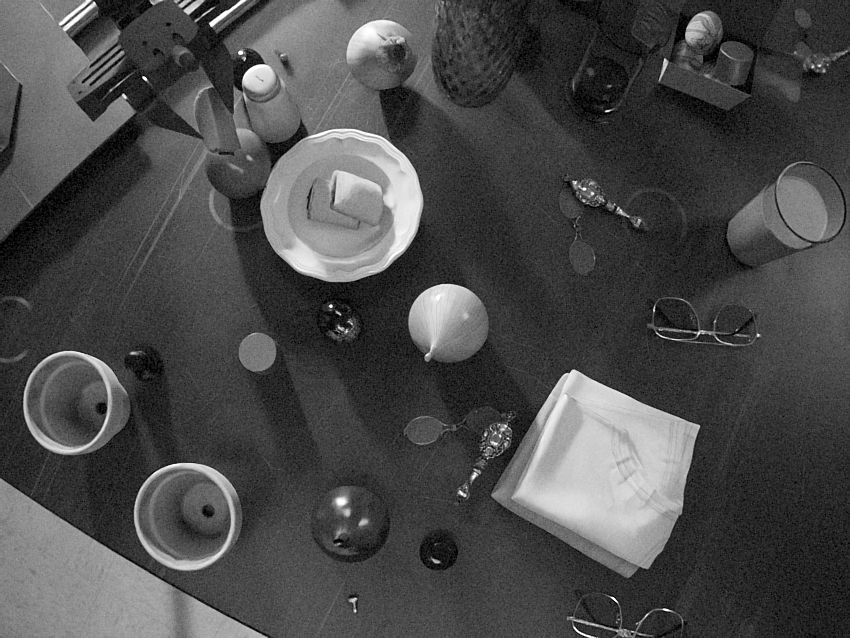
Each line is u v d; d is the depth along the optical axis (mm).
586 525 695
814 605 710
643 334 765
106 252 773
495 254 778
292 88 812
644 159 802
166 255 773
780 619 707
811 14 849
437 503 730
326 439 740
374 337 760
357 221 764
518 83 817
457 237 781
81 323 758
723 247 784
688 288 775
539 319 766
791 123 816
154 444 736
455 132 804
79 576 1550
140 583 1552
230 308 764
